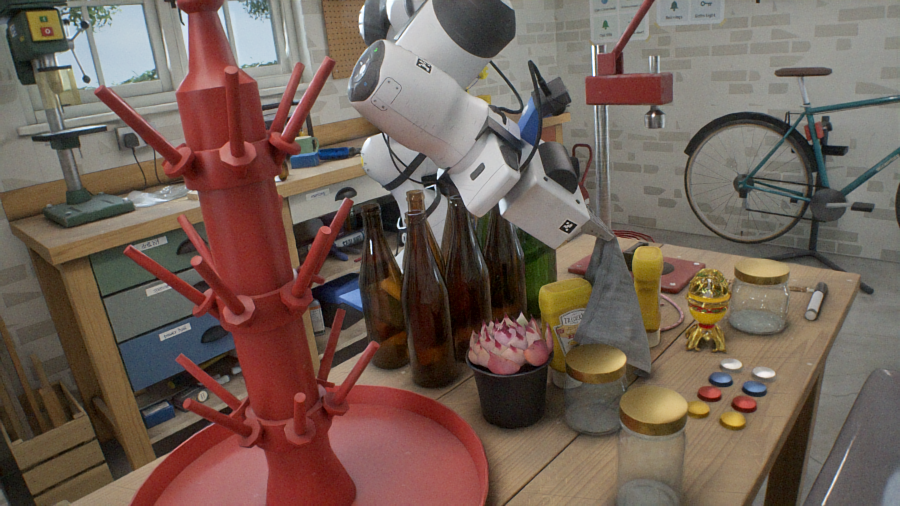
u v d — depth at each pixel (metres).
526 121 0.609
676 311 0.965
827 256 3.148
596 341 0.747
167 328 1.731
